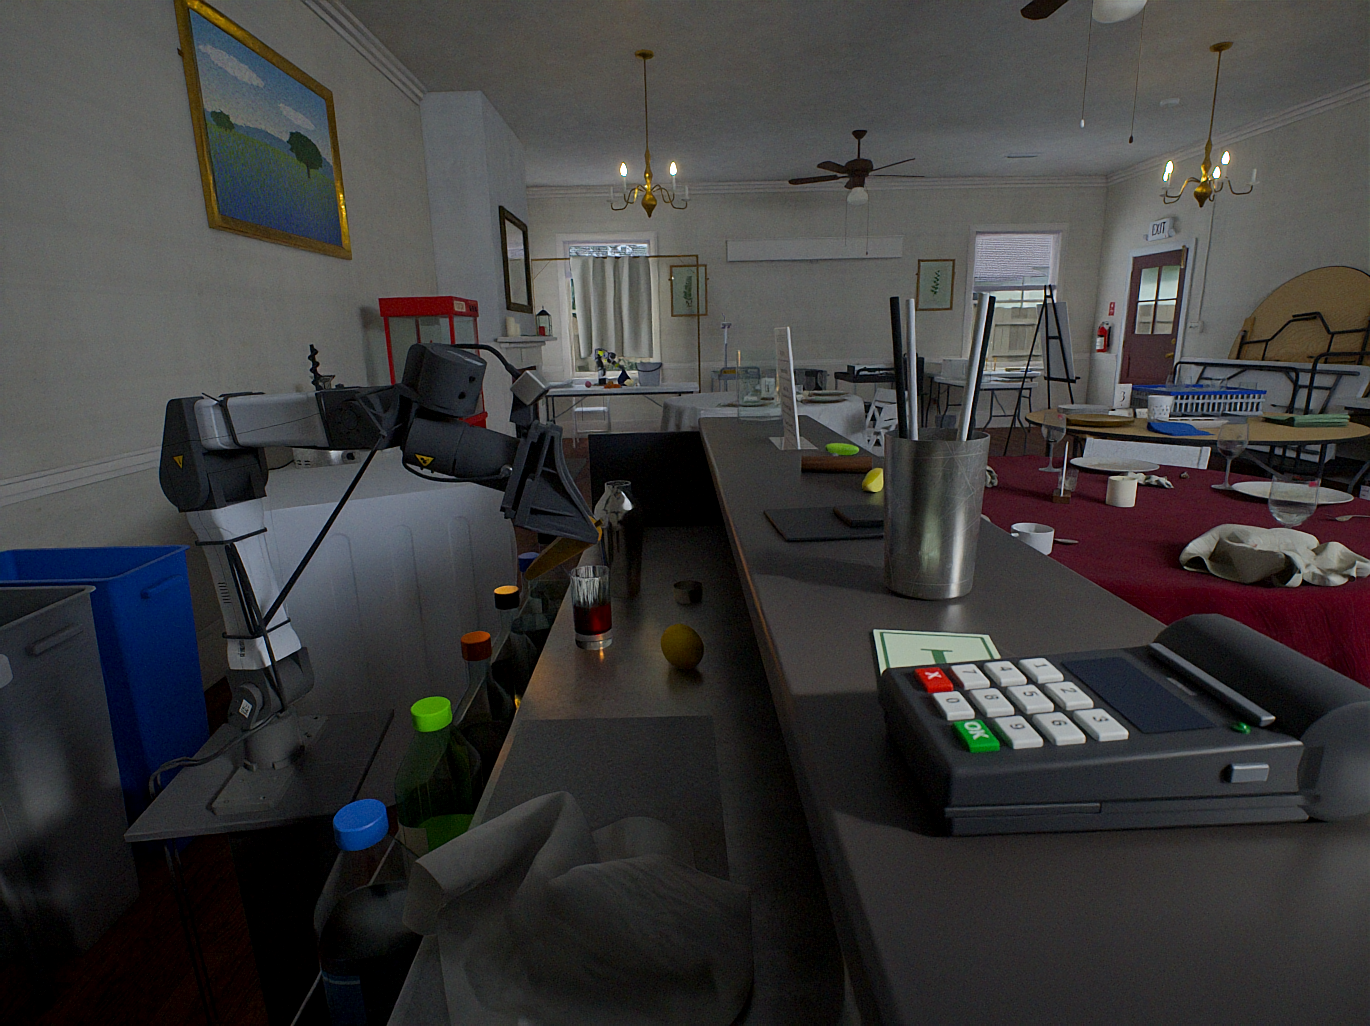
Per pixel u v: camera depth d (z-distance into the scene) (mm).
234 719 840
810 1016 451
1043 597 477
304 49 3496
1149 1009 186
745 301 8825
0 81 1871
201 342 2687
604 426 9167
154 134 2452
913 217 8608
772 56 4634
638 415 9150
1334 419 3344
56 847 1406
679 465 1607
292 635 862
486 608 1980
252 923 889
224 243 2838
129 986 1401
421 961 498
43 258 2001
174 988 1396
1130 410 3858
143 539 2366
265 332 3118
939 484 452
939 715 277
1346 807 247
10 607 1503
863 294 8819
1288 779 244
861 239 8555
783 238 8529
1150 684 283
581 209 8549
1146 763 241
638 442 1594
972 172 8183
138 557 1802
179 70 2584
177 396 2548
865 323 8903
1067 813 247
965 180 8466
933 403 9100
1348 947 201
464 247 5364
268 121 3147
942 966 201
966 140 6792
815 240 8552
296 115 3389
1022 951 205
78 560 1802
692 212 8570
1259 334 6221
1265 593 1284
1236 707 259
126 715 1649
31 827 1368
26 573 1808
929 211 8593
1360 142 5337
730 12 3981
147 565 1643
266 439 744
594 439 1591
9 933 1440
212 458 784
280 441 740
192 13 2640
